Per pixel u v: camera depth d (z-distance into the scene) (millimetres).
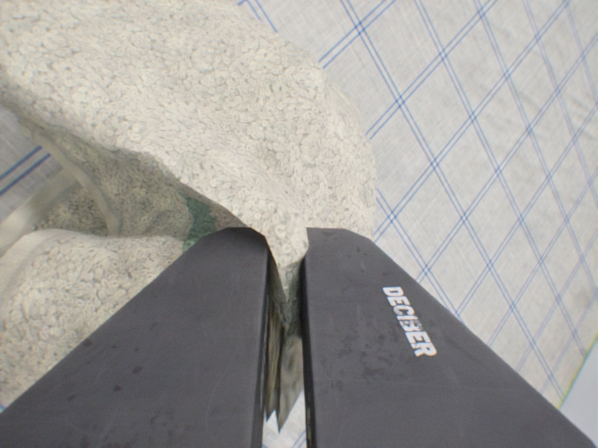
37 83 92
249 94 113
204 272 87
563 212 460
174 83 110
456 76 353
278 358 101
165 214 141
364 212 133
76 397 59
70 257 117
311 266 89
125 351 67
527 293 437
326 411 57
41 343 112
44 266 116
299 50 118
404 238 338
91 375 62
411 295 81
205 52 115
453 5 344
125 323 73
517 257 422
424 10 327
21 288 113
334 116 125
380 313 76
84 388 60
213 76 113
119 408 57
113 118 94
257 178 104
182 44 116
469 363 66
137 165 98
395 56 316
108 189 162
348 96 192
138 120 97
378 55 308
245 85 113
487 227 393
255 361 65
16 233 172
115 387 60
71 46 99
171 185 99
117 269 113
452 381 62
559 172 449
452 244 369
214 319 74
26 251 119
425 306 78
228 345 68
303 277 99
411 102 329
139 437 53
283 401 97
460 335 71
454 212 367
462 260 378
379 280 85
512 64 391
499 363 66
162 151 95
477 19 360
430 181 348
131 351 67
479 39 364
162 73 110
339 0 286
